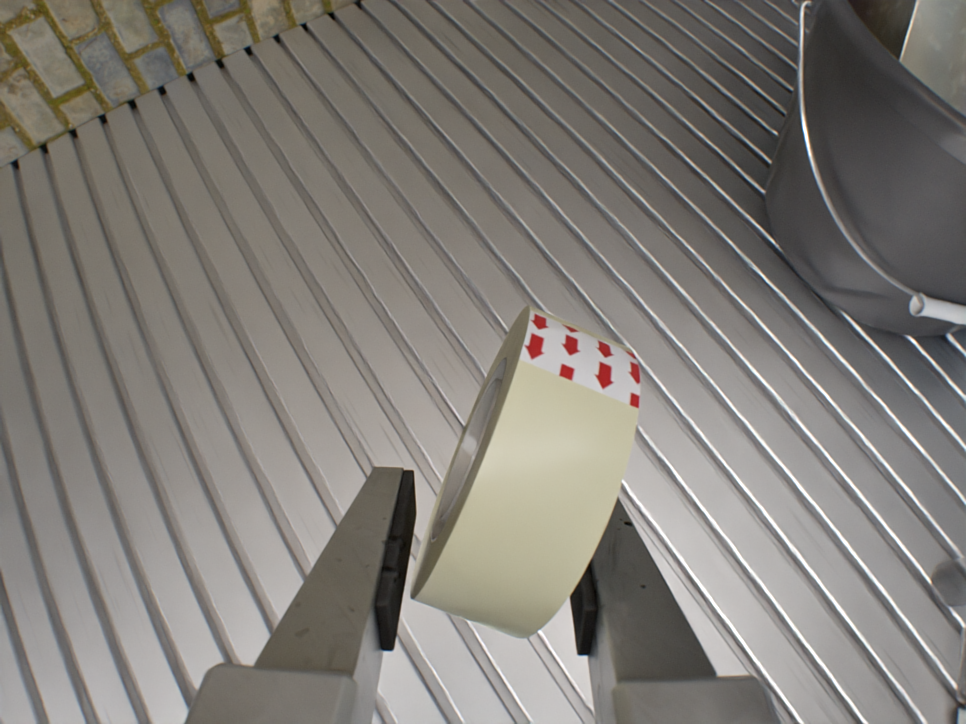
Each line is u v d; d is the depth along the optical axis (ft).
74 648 1.270
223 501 1.431
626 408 0.275
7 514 1.411
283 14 2.179
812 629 1.271
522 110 2.002
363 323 1.643
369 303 1.673
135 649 1.273
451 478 0.376
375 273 1.715
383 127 1.977
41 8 1.653
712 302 1.657
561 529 0.255
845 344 1.592
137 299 1.697
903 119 1.024
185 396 1.555
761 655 1.252
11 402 1.552
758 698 0.203
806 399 1.522
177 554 1.373
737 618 1.290
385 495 0.335
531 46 2.158
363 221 1.800
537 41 2.171
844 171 1.252
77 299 1.699
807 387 1.580
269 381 1.614
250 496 1.435
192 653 1.272
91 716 1.224
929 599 1.284
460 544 0.258
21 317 1.676
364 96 2.094
